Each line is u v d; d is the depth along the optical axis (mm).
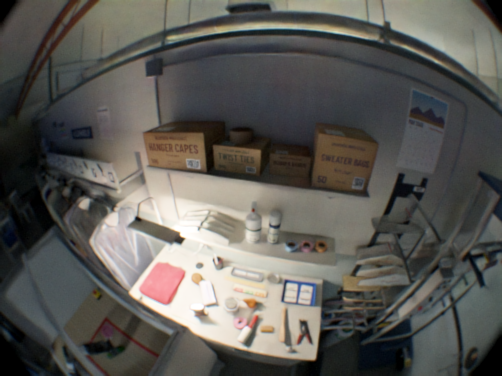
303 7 1425
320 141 581
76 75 2730
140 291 1016
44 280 595
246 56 715
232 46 705
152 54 792
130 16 1204
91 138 1263
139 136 1084
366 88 635
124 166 1267
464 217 535
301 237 1047
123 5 909
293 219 1046
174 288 1084
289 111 786
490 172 453
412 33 1111
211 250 1403
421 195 725
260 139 803
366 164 563
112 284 585
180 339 445
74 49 1326
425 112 569
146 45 930
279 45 657
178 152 744
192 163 752
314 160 625
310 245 955
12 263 1036
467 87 375
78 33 976
